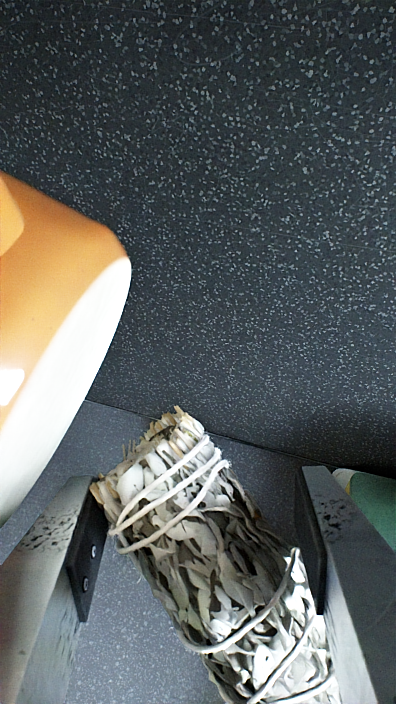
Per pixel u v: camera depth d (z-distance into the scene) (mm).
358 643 91
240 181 263
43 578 110
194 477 125
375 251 269
